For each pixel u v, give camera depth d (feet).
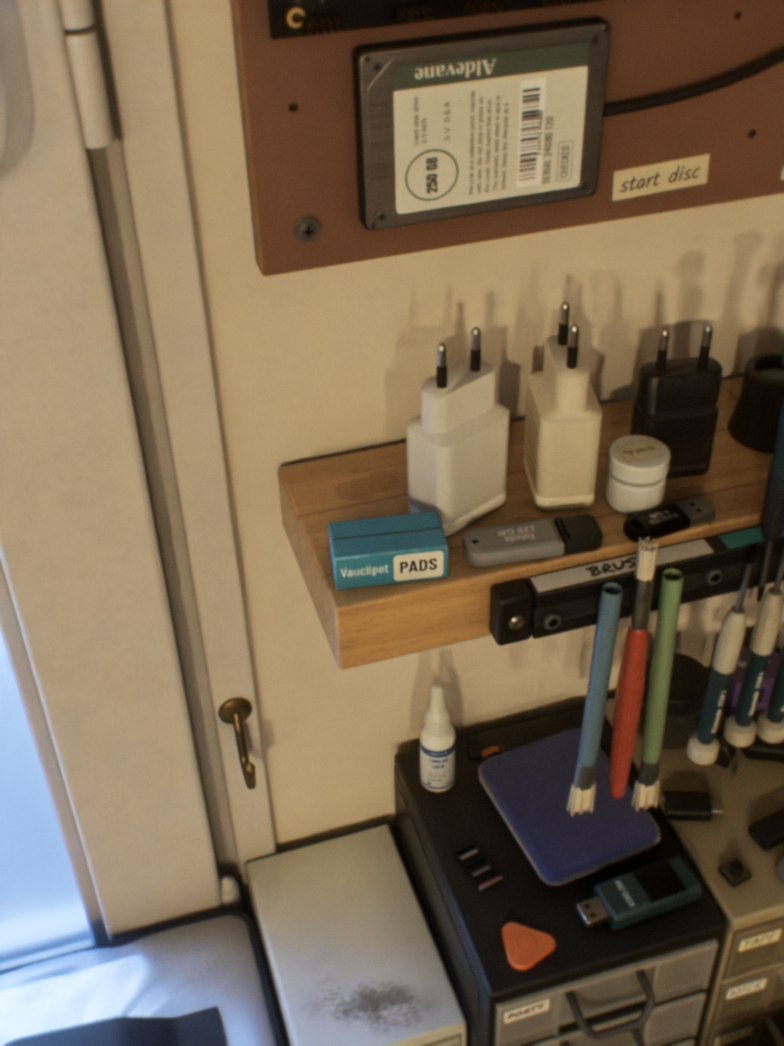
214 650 2.040
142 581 1.849
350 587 1.648
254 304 1.720
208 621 1.999
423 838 2.206
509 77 1.544
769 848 2.121
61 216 1.487
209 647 2.033
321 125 1.543
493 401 1.689
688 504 1.750
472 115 1.559
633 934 2.009
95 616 1.862
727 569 1.744
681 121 1.690
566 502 1.762
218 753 2.219
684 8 1.594
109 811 2.121
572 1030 2.076
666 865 2.063
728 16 1.619
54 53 1.376
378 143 1.546
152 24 1.436
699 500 1.756
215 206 1.619
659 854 2.128
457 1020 2.114
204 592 1.961
